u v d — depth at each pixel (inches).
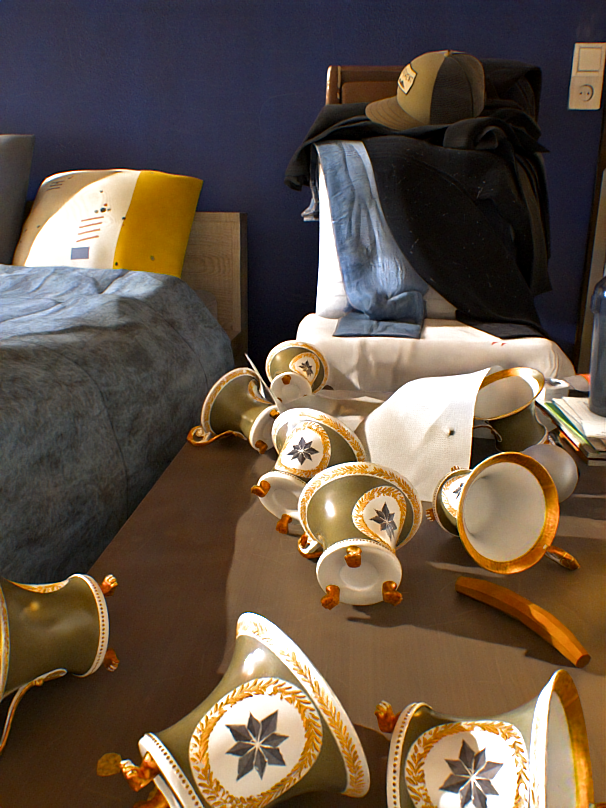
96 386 32.66
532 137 63.19
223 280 73.98
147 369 38.48
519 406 30.72
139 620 18.41
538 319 60.78
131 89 74.88
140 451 35.22
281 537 23.26
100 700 15.38
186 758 10.87
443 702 15.50
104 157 77.05
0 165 64.37
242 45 72.80
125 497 33.70
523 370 30.28
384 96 66.61
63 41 74.13
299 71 73.03
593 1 69.08
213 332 55.54
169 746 11.04
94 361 34.11
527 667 16.75
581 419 34.21
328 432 23.50
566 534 23.83
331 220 59.12
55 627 14.79
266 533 23.53
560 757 12.18
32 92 75.80
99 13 73.09
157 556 21.84
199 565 21.33
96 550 30.74
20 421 25.33
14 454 24.44
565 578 20.92
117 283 52.65
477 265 58.49
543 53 70.69
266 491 22.69
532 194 60.50
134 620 18.41
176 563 21.42
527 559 21.43
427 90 58.80
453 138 58.68
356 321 57.14
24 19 73.85
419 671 16.54
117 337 39.11
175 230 65.28
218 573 20.87
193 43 73.13
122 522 33.29
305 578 20.67
